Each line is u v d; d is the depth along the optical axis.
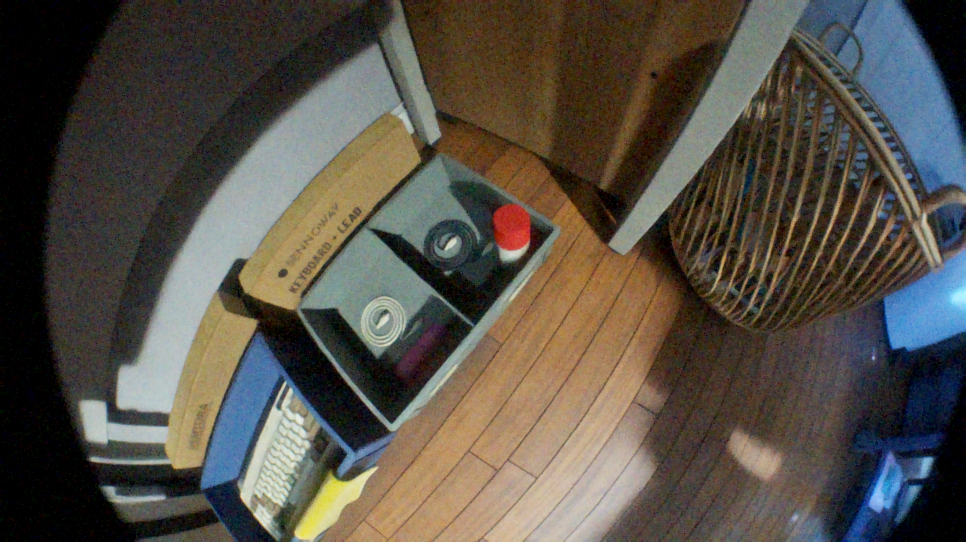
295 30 0.202
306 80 0.324
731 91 0.149
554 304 0.457
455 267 0.480
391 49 0.350
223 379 0.278
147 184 0.120
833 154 0.111
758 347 0.402
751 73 0.124
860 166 0.475
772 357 0.390
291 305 0.398
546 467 0.361
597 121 0.375
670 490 0.323
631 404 0.390
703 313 0.437
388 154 0.421
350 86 0.409
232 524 0.169
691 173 0.244
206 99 0.153
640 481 0.338
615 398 0.396
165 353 0.234
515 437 0.381
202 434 0.229
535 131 0.480
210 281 0.324
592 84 0.324
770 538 0.213
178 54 0.082
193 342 0.240
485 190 0.463
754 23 0.092
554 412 0.393
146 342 0.185
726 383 0.385
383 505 0.330
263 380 0.329
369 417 0.358
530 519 0.325
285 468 0.267
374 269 0.487
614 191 0.482
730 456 0.330
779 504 0.252
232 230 0.338
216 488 0.210
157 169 0.128
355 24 0.324
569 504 0.332
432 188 0.509
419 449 0.374
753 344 0.405
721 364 0.399
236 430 0.279
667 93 0.264
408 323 0.449
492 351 0.433
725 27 0.152
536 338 0.438
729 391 0.379
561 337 0.437
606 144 0.402
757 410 0.356
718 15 0.146
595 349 0.427
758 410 0.355
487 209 0.524
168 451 0.151
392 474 0.355
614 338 0.432
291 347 0.358
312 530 0.195
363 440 0.290
